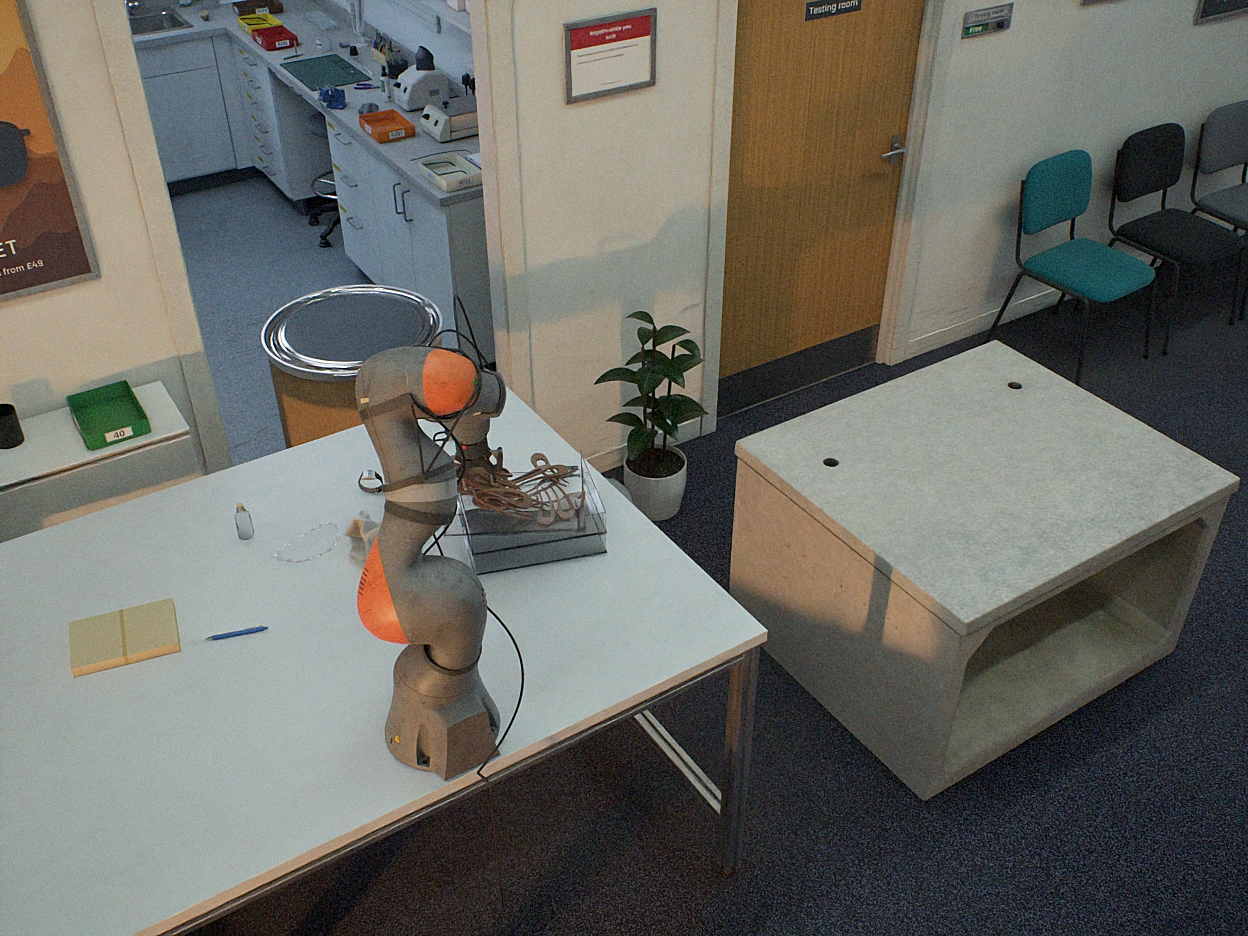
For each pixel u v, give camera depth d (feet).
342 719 8.556
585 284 14.251
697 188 14.431
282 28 21.243
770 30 14.068
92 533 10.214
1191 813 11.541
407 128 17.313
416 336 12.864
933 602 10.503
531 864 11.100
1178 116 18.870
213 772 8.177
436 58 19.237
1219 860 11.117
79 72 10.205
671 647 9.127
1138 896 10.817
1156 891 10.858
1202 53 18.394
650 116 13.551
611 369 14.349
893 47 15.220
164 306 11.633
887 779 11.877
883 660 11.447
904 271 17.149
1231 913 10.675
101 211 10.873
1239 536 14.860
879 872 11.026
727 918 10.652
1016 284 17.683
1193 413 17.035
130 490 11.269
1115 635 13.124
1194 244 17.918
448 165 16.540
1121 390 17.515
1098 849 11.218
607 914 10.685
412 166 16.569
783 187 15.410
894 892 10.859
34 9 9.791
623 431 15.805
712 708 12.624
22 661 9.011
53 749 8.336
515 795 11.728
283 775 8.157
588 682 8.840
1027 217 17.219
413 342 12.785
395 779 8.130
